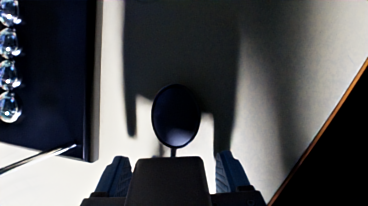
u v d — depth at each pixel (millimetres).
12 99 187
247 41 191
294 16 182
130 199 80
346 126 279
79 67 203
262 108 191
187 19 201
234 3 192
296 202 302
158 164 99
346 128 277
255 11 189
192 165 97
